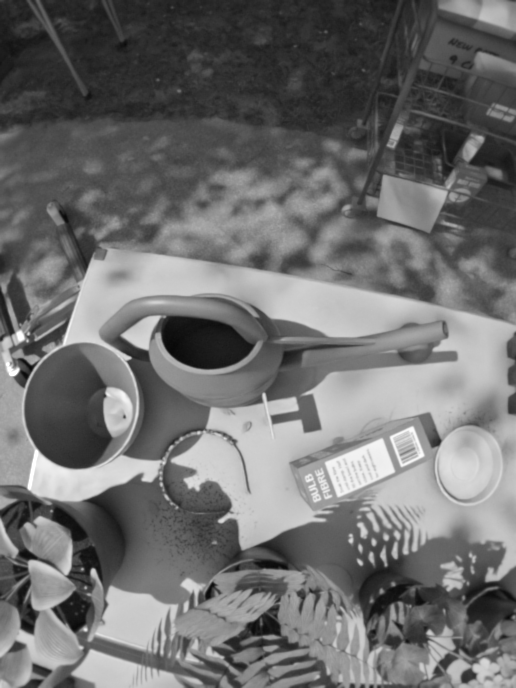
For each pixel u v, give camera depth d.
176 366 0.409
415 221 1.395
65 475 0.541
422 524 0.524
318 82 1.729
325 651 0.295
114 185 1.525
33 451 1.210
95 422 0.561
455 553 0.508
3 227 1.475
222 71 1.751
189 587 0.498
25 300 1.373
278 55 1.799
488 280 1.410
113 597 0.489
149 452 0.555
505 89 0.739
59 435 0.503
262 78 1.732
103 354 0.518
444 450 0.553
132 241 1.443
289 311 0.619
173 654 0.308
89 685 0.442
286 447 0.559
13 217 1.489
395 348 0.396
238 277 0.636
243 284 0.632
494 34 0.748
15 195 1.525
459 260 1.432
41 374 0.483
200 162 1.556
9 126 1.669
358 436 0.534
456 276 1.409
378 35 1.897
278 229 1.457
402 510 0.531
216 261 1.416
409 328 0.380
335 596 0.333
